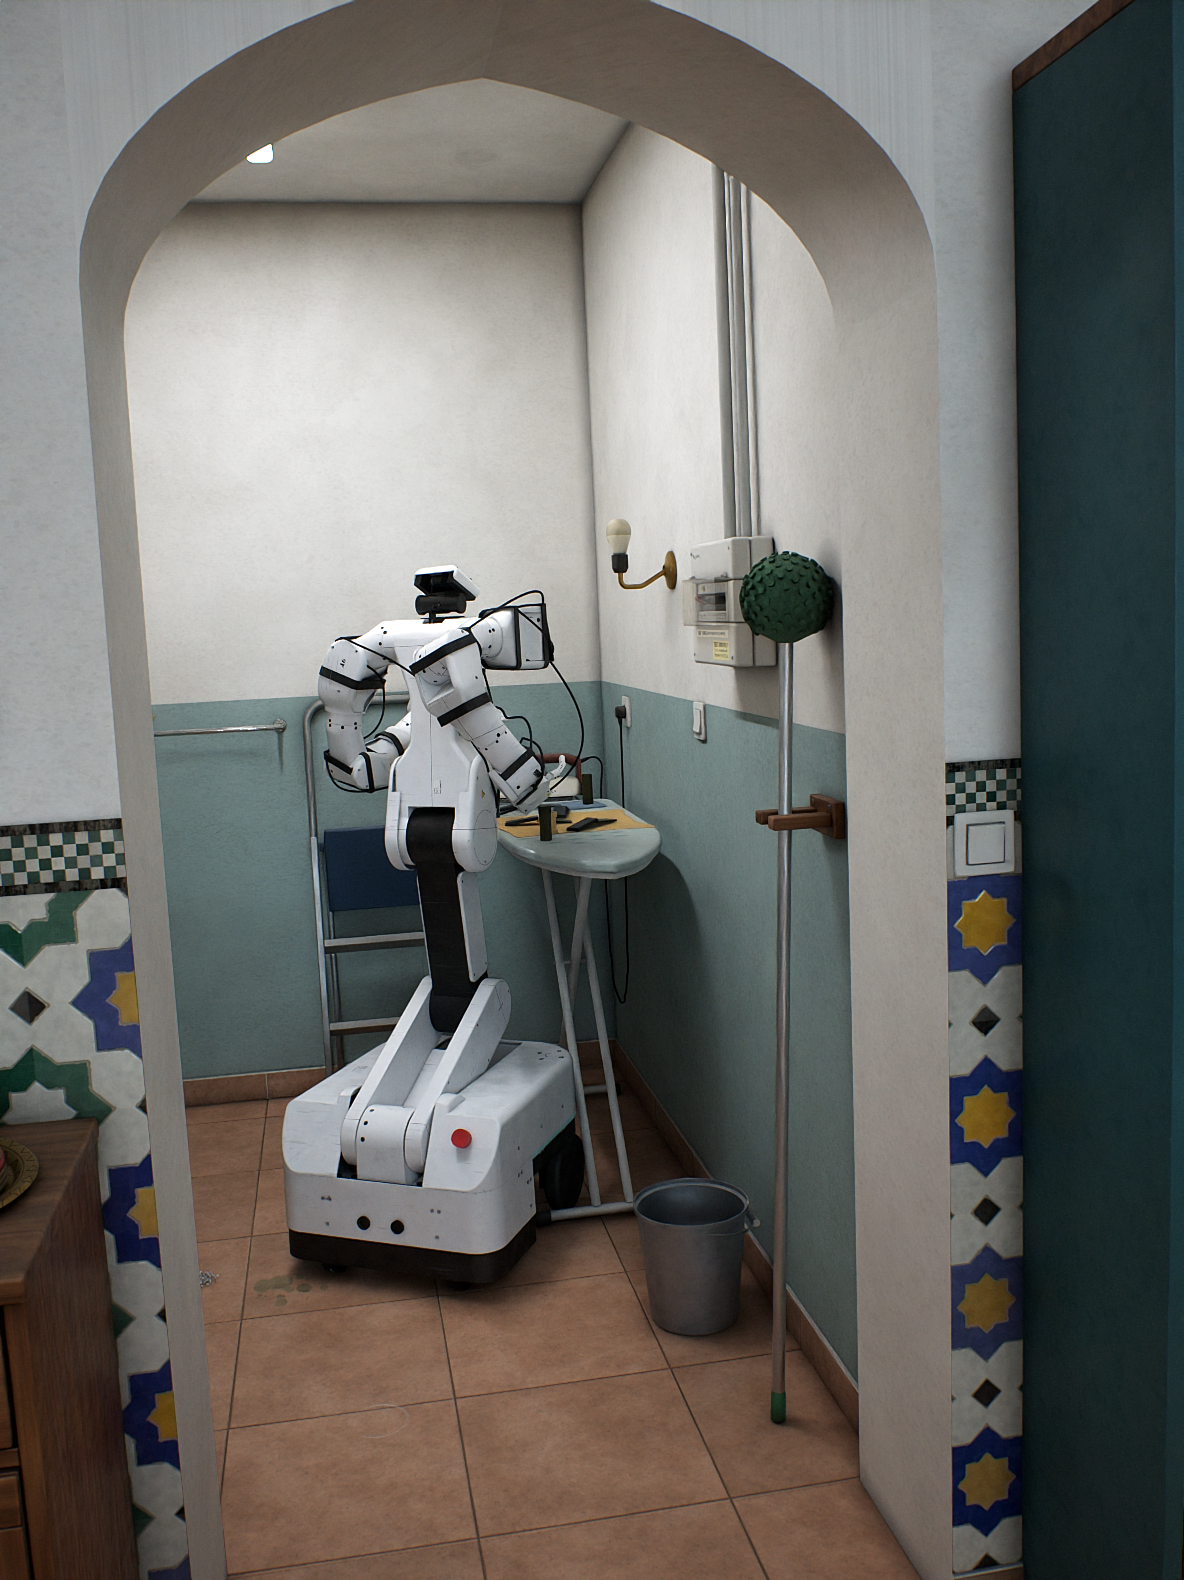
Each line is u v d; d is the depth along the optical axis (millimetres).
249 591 4062
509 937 4313
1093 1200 1680
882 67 1667
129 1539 1651
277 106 1757
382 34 1675
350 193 3906
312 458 4054
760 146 1868
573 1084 3319
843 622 2097
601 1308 2869
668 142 3092
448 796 3175
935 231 1700
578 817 3672
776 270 2439
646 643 3636
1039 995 1783
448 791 3175
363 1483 2313
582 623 4249
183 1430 1747
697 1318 2734
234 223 3944
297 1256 3053
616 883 4242
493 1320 2839
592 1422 2463
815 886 2449
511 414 4143
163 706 4052
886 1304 2099
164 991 1869
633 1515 2202
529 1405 2526
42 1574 1272
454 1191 2895
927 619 1802
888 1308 2091
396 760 3239
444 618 3211
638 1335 2755
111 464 1696
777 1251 2401
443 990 3294
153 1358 1673
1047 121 1619
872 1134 2114
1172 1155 1511
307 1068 4238
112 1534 1552
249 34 1535
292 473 4048
